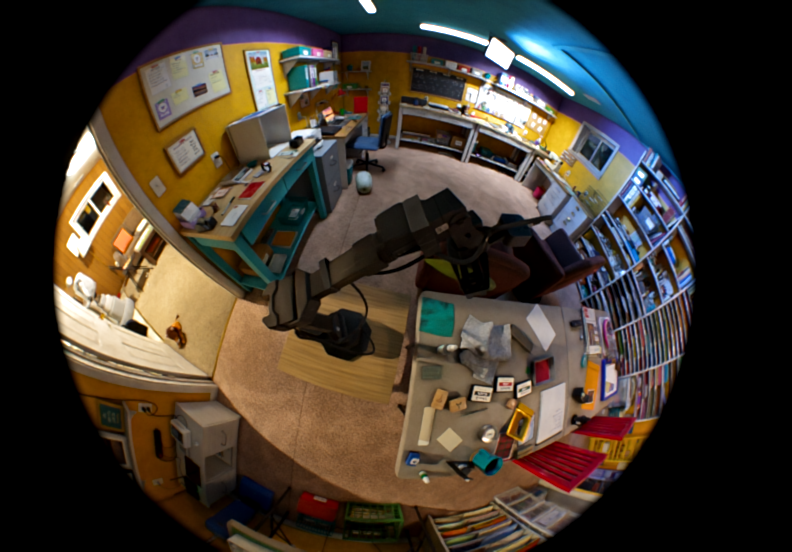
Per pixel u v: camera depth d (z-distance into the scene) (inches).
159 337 40.65
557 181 66.55
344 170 76.79
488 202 87.80
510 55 26.82
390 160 104.54
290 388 42.09
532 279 47.30
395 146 113.87
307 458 30.79
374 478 28.42
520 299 57.05
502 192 96.11
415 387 20.56
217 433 22.10
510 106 73.56
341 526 15.35
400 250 9.02
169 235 23.01
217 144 29.30
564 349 21.11
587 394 14.26
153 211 17.18
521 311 25.86
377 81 85.00
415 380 21.06
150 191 15.14
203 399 30.05
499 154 113.83
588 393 14.27
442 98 88.38
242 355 45.23
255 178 34.09
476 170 108.06
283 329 11.61
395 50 60.91
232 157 36.74
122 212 40.73
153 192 16.02
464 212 7.10
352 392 22.62
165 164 16.60
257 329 50.28
